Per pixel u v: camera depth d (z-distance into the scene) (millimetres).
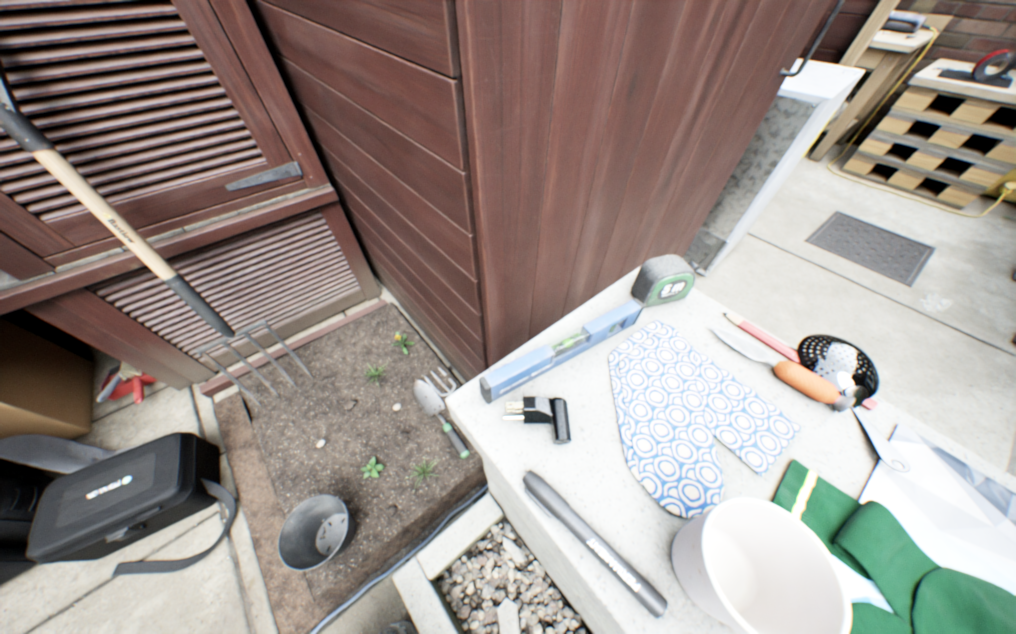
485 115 385
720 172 1024
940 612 253
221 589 903
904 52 1996
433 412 1148
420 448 1086
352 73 596
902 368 1356
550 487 304
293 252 1219
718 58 617
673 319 452
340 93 706
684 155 787
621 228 823
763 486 318
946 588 262
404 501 980
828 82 1141
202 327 1186
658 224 968
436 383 1236
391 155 657
